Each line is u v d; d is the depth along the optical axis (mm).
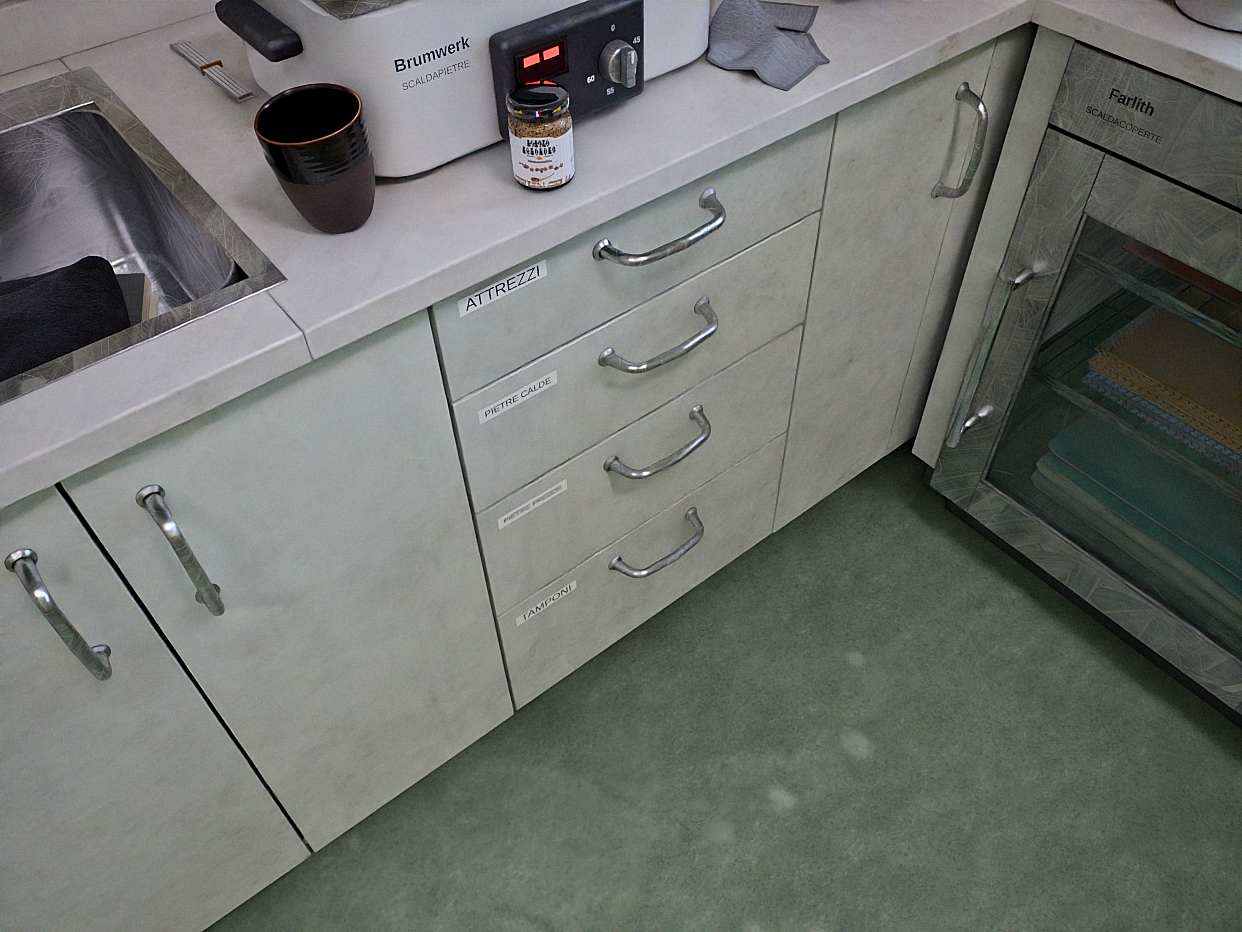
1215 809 1324
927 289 1343
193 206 810
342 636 973
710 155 866
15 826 841
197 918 1109
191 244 871
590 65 835
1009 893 1258
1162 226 1067
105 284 797
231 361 681
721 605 1566
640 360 1018
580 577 1204
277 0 776
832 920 1242
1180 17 1000
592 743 1412
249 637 888
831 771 1374
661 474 1182
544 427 982
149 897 1026
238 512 792
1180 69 967
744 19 968
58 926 958
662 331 1012
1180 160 1017
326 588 915
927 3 1038
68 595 734
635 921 1247
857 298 1233
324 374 764
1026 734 1404
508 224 784
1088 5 1025
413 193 818
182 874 1040
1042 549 1453
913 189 1163
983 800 1341
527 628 1196
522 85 781
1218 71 940
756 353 1157
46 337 762
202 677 879
